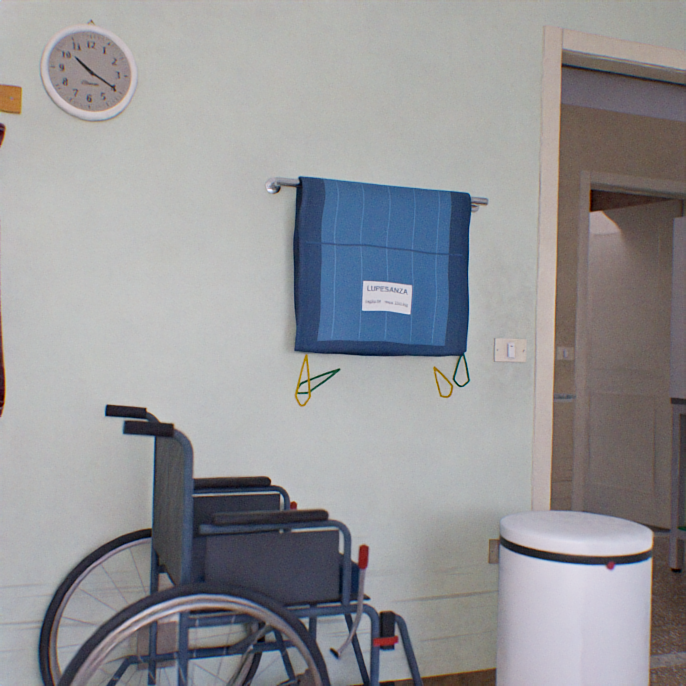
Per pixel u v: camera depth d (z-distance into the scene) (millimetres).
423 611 2633
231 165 2413
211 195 2393
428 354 2531
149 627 2192
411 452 2616
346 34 2534
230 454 2416
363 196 2436
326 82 2513
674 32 2965
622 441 5619
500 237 2723
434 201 2524
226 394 2411
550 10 2786
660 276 5411
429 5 2630
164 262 2348
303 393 2439
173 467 1927
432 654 2644
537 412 2761
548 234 2773
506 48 2728
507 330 2734
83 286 2273
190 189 2372
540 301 2763
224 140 2406
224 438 2410
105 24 2290
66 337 2258
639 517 5496
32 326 2228
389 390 2589
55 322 2248
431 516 2641
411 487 2616
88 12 2274
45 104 2237
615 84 4997
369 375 2565
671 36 2960
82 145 2270
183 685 1767
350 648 2548
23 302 2220
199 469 2385
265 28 2446
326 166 2514
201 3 2381
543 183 2765
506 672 1925
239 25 2419
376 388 2574
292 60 2475
